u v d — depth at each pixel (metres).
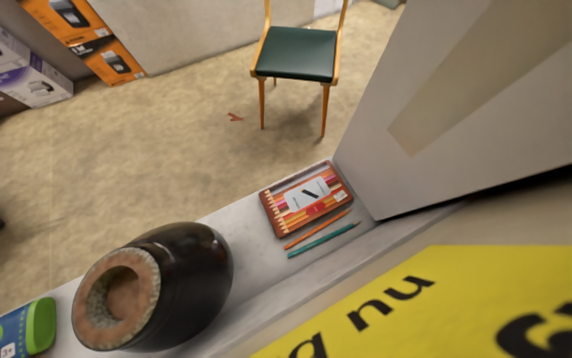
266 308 0.207
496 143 0.146
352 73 1.421
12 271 0.941
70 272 0.933
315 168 0.418
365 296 0.121
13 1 1.044
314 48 0.867
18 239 1.001
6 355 0.289
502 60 0.124
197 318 0.210
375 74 0.224
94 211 1.051
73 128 1.280
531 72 0.115
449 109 0.166
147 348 0.186
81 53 1.187
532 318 0.054
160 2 1.129
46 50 1.257
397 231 0.231
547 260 0.071
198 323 0.215
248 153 1.172
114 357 0.310
